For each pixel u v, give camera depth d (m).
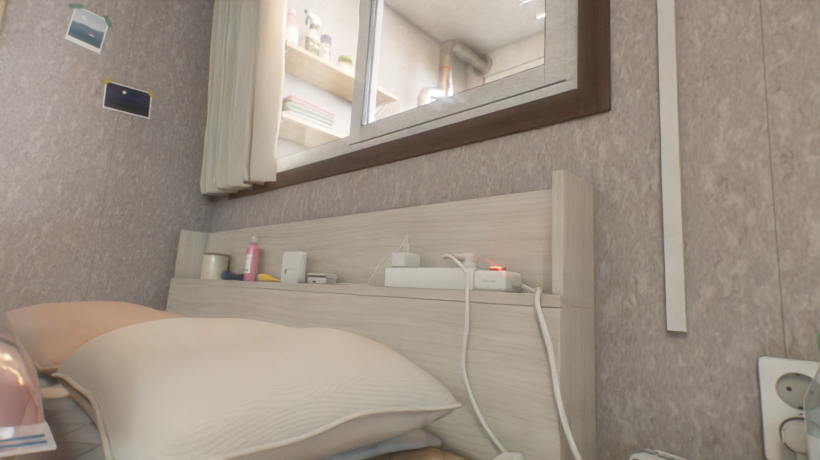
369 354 0.567
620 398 0.665
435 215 0.948
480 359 0.692
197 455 0.383
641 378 0.650
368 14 1.317
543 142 0.823
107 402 0.486
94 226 1.537
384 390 0.529
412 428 0.555
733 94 0.629
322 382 0.491
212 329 0.756
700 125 0.651
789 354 0.546
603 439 0.673
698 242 0.629
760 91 0.609
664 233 0.649
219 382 0.440
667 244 0.644
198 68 1.827
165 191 1.704
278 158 1.628
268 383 0.460
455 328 0.734
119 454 0.389
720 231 0.613
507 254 0.812
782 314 0.556
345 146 1.342
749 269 0.585
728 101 0.632
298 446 0.451
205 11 1.865
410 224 0.996
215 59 1.745
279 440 0.435
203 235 1.744
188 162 1.771
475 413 0.683
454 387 0.717
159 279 1.667
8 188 1.389
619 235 0.703
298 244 1.299
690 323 0.620
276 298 1.133
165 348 0.651
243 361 0.482
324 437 0.472
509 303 0.673
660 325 0.645
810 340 0.536
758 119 0.605
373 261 1.061
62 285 1.464
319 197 1.303
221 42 1.760
